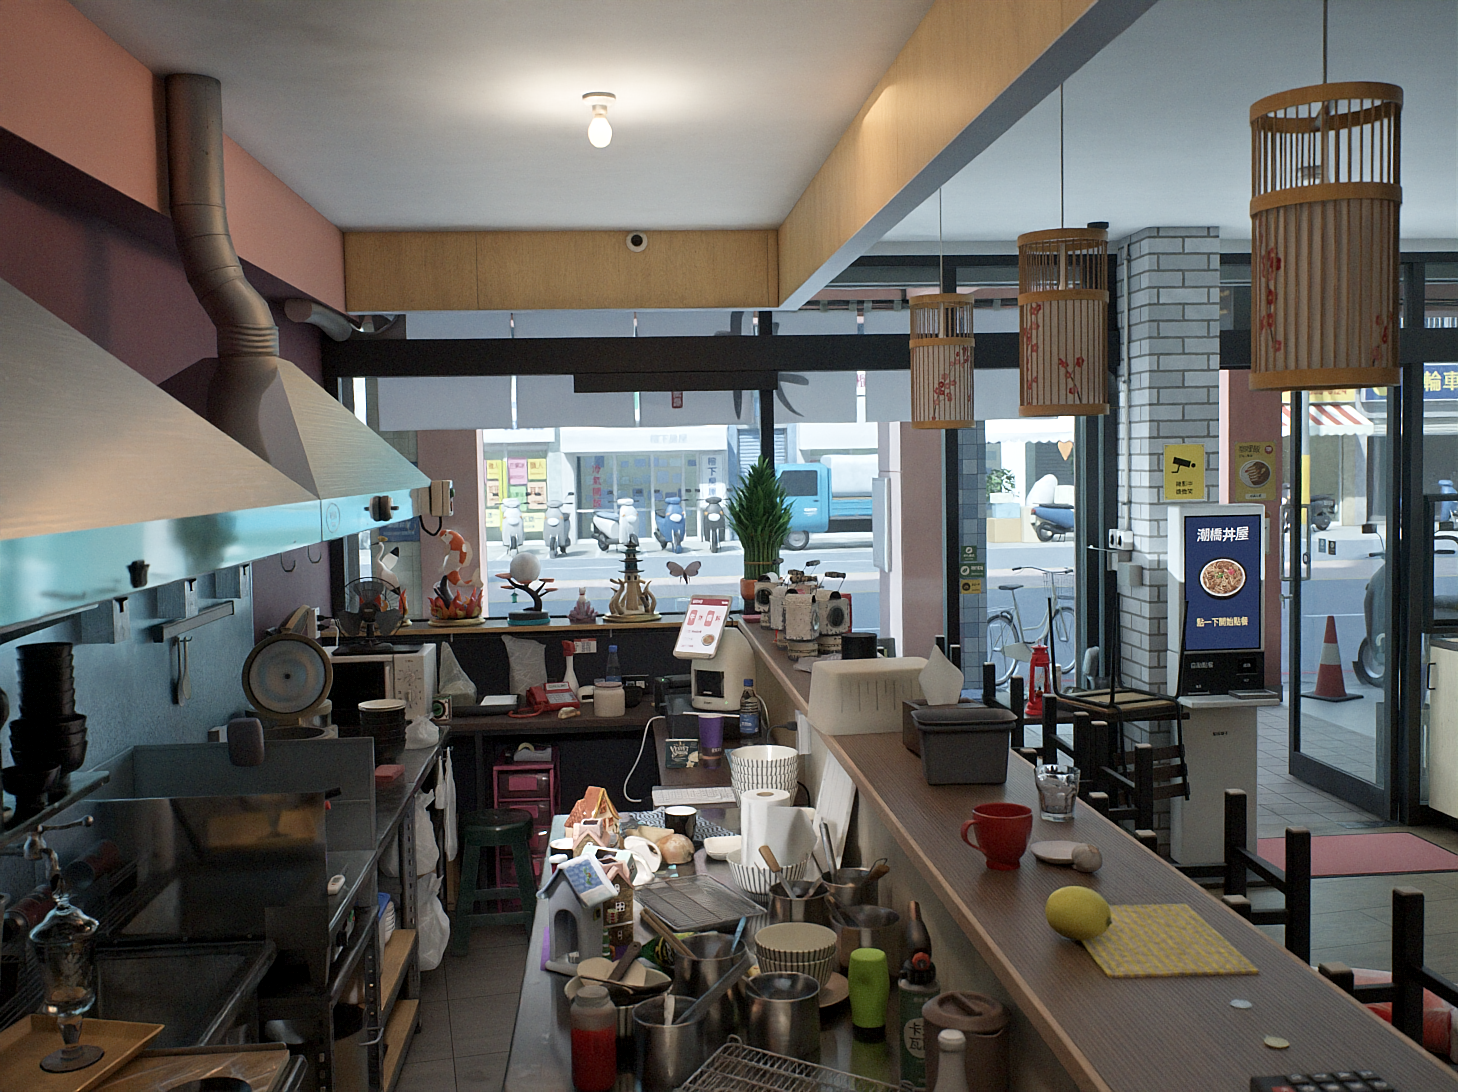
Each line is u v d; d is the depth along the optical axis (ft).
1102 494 20.480
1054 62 7.258
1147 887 6.977
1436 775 20.866
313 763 11.555
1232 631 18.755
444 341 19.365
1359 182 6.324
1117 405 18.636
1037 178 15.570
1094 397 10.340
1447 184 16.387
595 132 11.650
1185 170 15.283
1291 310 6.511
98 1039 7.672
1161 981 5.734
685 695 17.127
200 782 11.485
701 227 18.408
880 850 9.494
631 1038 7.644
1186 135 13.595
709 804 12.954
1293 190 6.435
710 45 10.356
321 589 18.892
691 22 9.805
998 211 17.627
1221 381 31.608
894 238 19.639
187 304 13.251
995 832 7.237
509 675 18.783
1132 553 19.898
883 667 11.199
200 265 10.910
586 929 8.643
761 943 8.316
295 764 11.543
